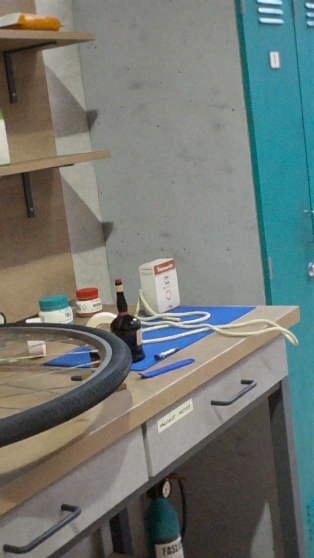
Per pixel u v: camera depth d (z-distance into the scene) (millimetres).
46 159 1972
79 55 2338
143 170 2303
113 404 1443
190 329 1876
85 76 2335
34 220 2151
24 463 1231
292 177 2300
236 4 2064
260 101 2141
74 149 2317
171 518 1969
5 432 1085
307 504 2368
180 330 1878
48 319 2037
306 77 2383
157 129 2252
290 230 2287
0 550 1168
